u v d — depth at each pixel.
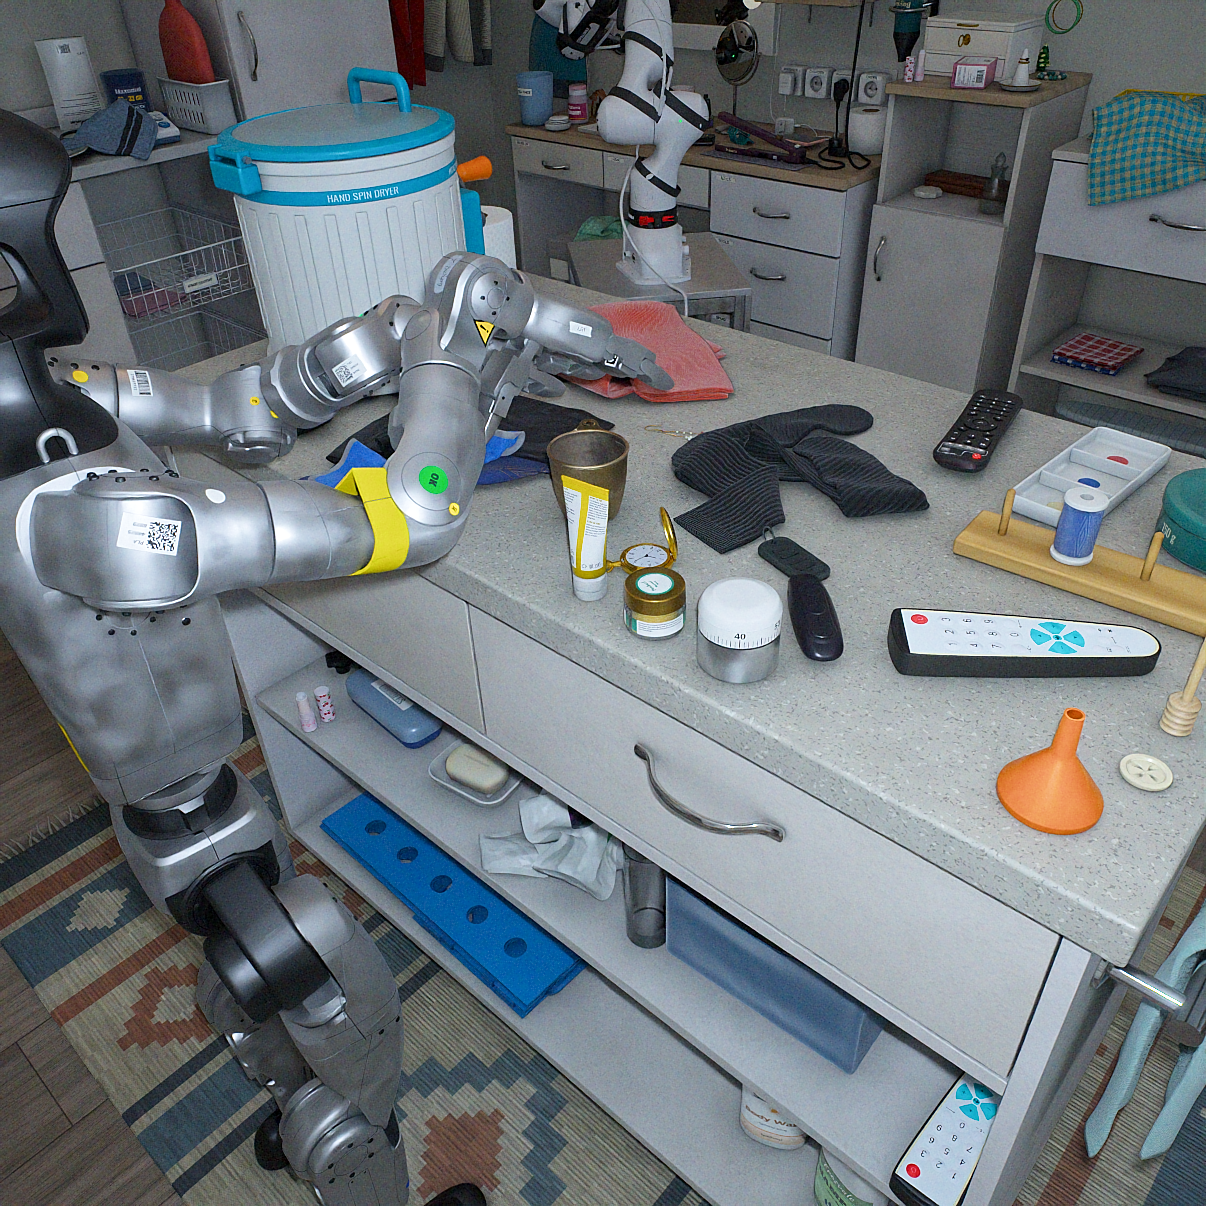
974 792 0.673
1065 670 0.754
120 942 1.685
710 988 1.123
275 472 1.080
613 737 0.900
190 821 0.852
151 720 0.729
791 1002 1.040
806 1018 1.034
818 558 0.886
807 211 2.614
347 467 1.029
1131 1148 1.360
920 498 0.941
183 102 2.594
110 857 1.832
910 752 0.705
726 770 0.809
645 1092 1.334
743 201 2.729
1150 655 0.749
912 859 0.710
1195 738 0.705
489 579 0.894
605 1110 1.332
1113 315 2.647
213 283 2.739
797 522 0.951
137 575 0.591
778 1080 1.036
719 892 0.900
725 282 2.407
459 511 0.701
